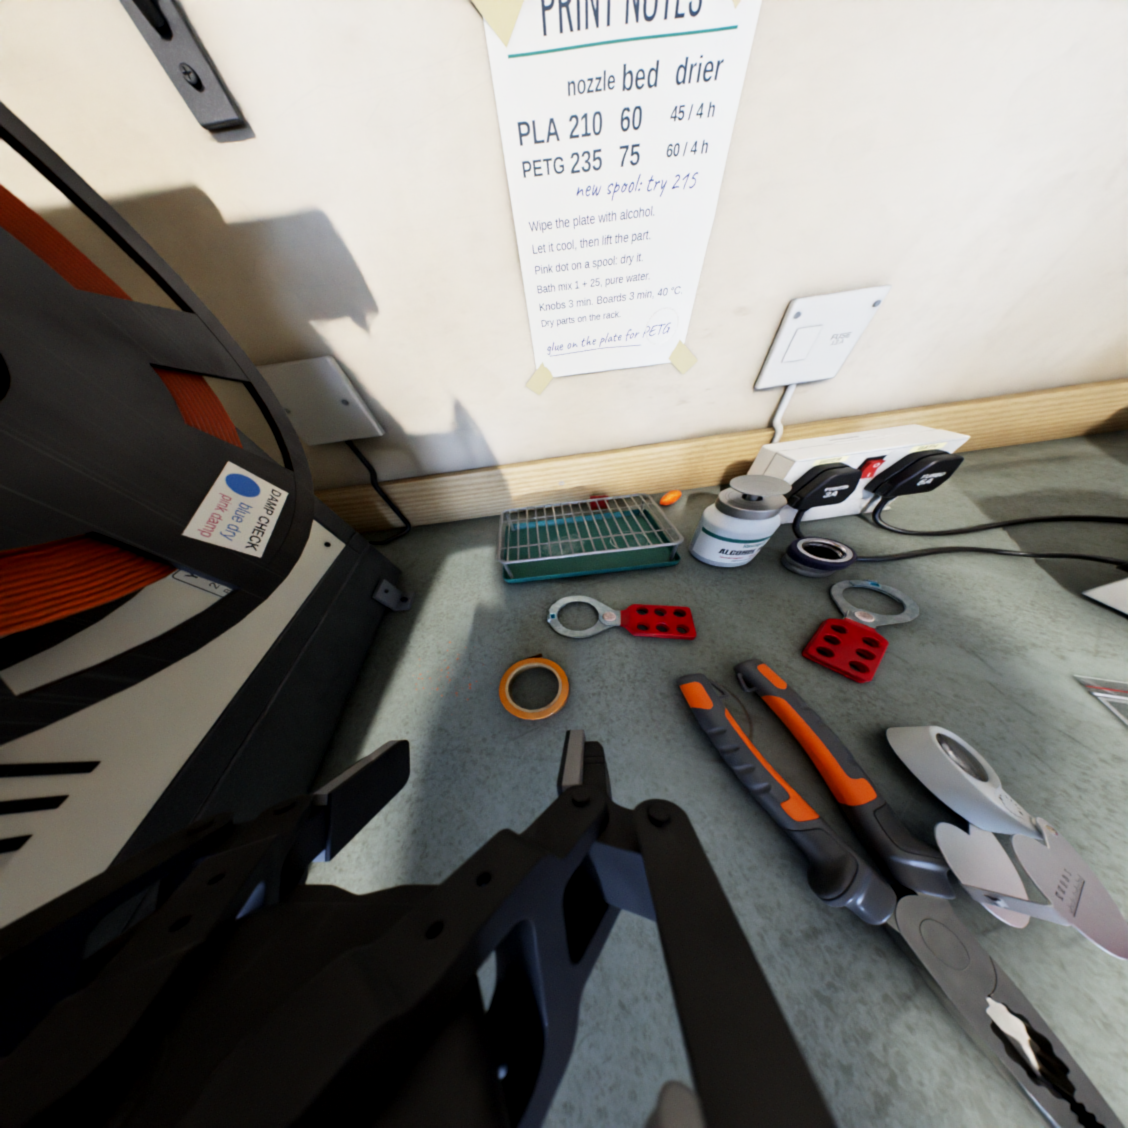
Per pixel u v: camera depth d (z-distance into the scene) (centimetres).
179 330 9.2
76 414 6.7
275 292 21.9
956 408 34.5
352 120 16.5
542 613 26.8
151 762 11.4
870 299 25.2
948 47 16.4
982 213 22.1
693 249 22.0
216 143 16.6
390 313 23.6
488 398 29.9
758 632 22.7
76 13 13.6
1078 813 13.6
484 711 20.5
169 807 11.5
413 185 18.5
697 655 21.9
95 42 14.1
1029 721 16.5
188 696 12.9
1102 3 15.8
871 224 22.0
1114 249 24.8
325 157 17.4
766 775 14.5
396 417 30.6
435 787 17.3
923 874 11.7
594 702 20.1
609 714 19.3
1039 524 28.2
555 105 16.6
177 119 15.9
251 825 7.4
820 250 23.0
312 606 20.0
